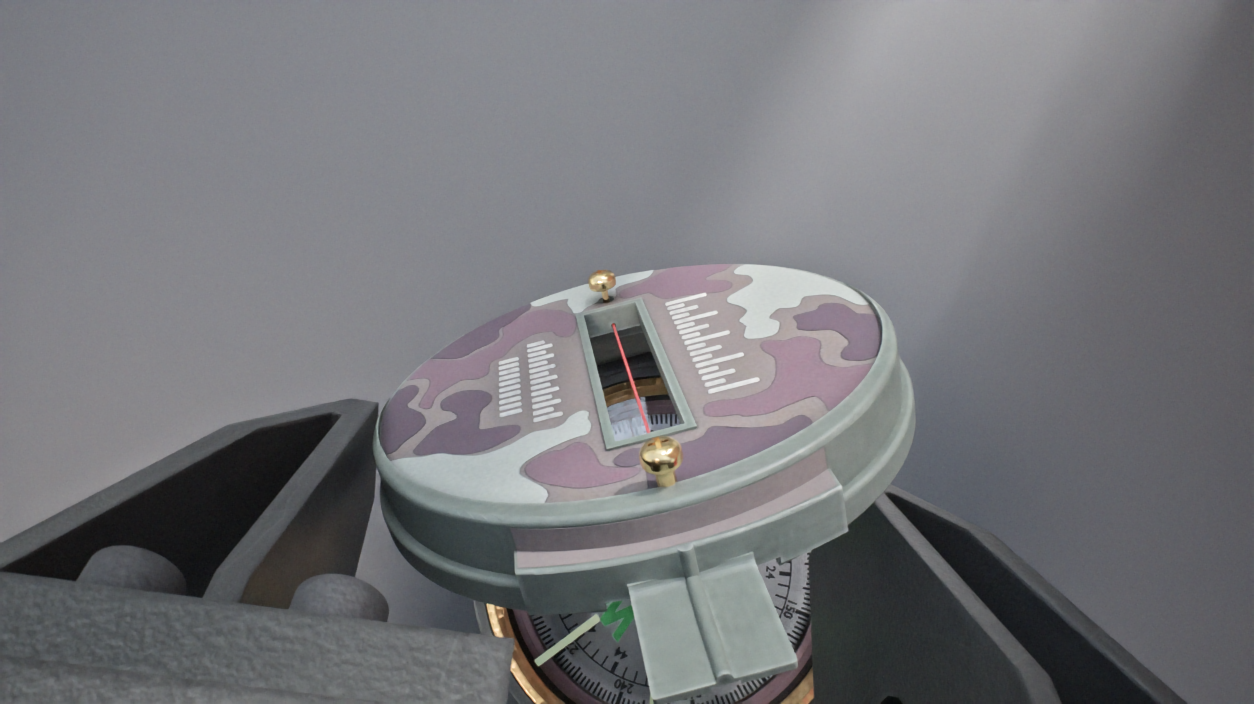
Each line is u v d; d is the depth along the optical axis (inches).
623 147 5.74
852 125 5.75
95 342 5.53
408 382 3.94
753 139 5.74
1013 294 5.54
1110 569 5.22
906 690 3.02
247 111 5.81
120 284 5.59
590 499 2.77
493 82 5.83
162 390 5.47
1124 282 5.55
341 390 5.46
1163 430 5.37
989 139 5.73
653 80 5.82
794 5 5.92
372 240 5.64
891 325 3.42
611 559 2.66
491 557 2.87
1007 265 5.57
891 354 3.21
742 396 3.21
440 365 4.03
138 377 5.48
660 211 5.66
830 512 2.75
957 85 5.80
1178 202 5.64
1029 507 5.29
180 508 3.03
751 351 3.52
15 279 5.61
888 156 5.71
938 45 5.85
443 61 5.86
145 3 5.96
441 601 5.22
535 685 4.49
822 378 3.21
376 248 5.63
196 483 3.04
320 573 3.05
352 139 5.76
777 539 2.71
